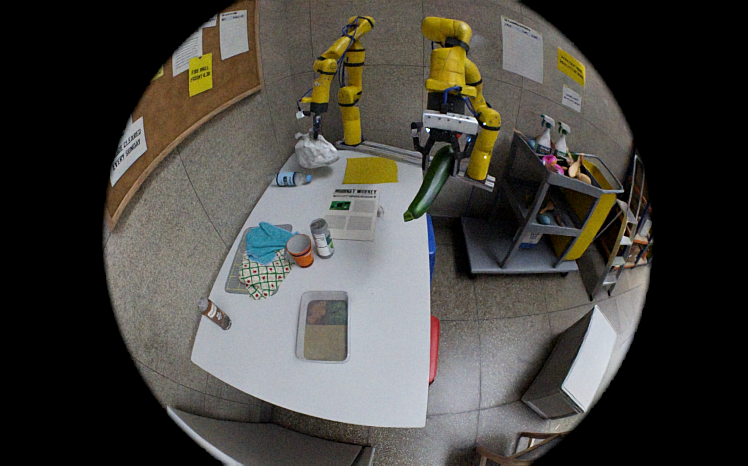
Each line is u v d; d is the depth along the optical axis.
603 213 0.875
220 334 0.521
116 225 0.196
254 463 0.208
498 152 1.261
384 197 0.908
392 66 0.960
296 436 0.683
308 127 1.279
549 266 1.296
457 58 0.301
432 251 1.079
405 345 0.527
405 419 0.391
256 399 0.790
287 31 0.755
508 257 1.228
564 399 0.509
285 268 0.684
